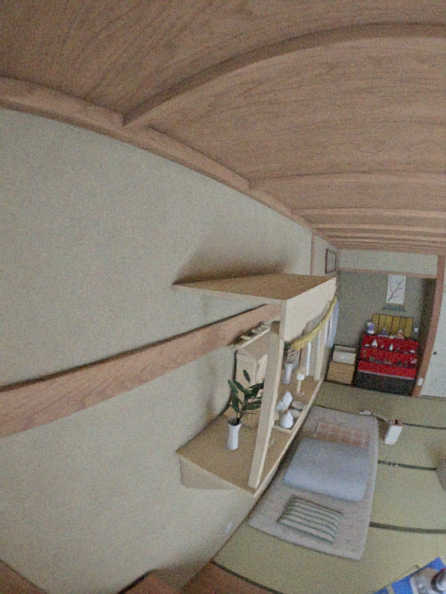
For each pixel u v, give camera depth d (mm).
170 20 157
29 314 295
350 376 3546
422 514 873
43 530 244
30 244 290
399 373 2979
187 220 571
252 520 1289
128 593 343
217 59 225
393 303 3534
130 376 441
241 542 1111
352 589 482
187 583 738
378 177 512
